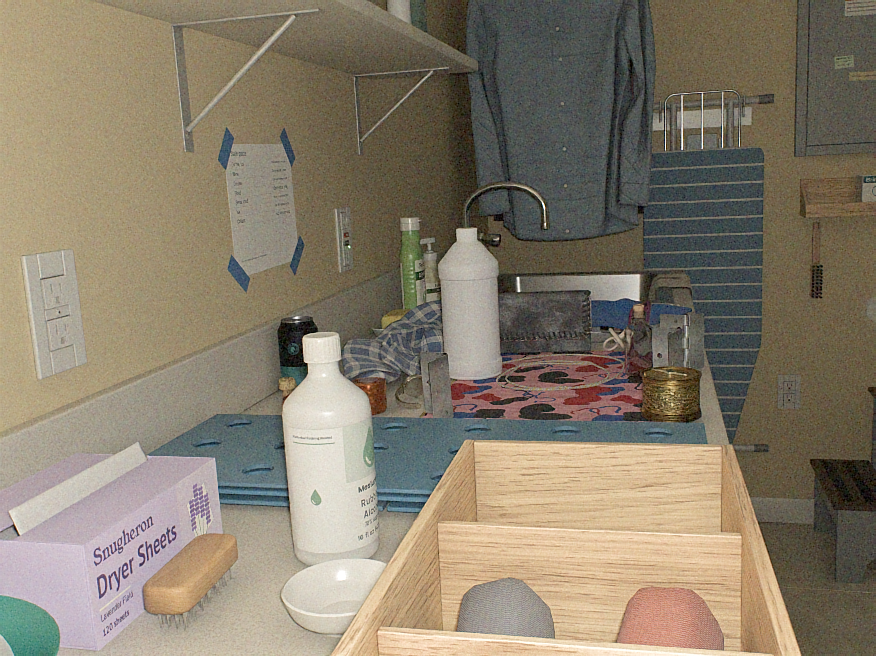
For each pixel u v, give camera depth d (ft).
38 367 2.618
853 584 8.086
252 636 1.927
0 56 2.495
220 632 1.951
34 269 2.599
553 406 3.623
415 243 5.678
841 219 8.842
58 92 2.737
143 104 3.191
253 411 3.810
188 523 2.267
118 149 3.040
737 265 8.918
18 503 2.129
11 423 2.527
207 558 2.077
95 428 2.805
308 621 1.850
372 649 1.373
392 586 1.486
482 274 4.051
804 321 9.108
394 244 6.234
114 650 1.899
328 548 2.212
